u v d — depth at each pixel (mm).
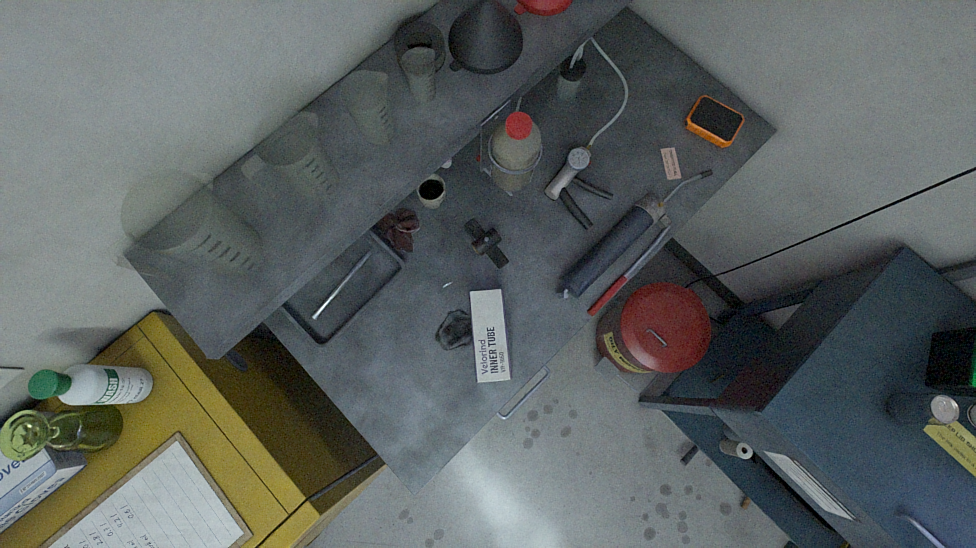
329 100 807
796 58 1077
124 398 812
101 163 614
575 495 1875
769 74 1155
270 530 820
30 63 478
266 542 819
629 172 1213
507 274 1151
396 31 836
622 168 1216
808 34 1021
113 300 816
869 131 1069
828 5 953
